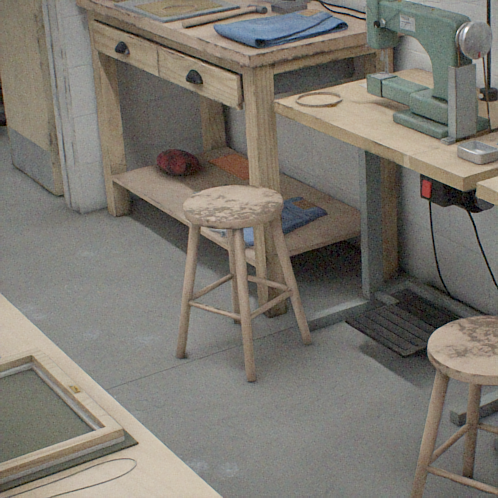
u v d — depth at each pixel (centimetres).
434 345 292.0
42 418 190.5
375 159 403.9
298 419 362.2
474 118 341.9
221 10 438.1
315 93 389.1
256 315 382.2
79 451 179.9
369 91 375.1
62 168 522.4
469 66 335.1
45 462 177.3
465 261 418.5
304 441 351.2
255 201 381.7
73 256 478.8
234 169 503.1
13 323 222.0
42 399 195.9
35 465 176.5
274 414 365.4
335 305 428.7
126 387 384.2
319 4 442.1
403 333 384.1
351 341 404.3
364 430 354.8
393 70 424.2
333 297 434.5
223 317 424.8
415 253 441.9
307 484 331.6
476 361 283.9
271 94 394.4
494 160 326.2
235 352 401.5
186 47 421.7
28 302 443.3
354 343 402.9
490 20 366.8
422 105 351.1
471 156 325.8
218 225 369.7
